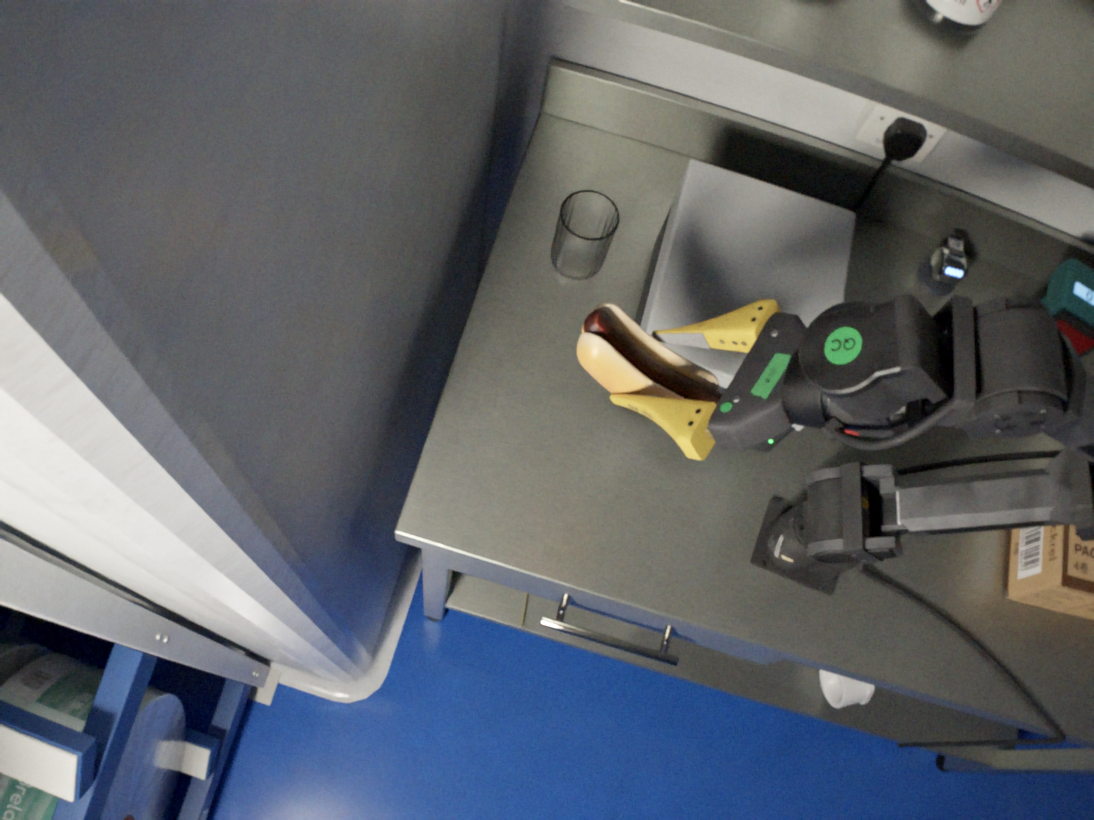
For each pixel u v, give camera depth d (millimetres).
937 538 959
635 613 964
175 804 1666
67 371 291
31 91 215
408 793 1683
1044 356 464
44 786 909
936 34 637
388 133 600
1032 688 914
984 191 975
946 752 1504
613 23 941
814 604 936
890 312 478
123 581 815
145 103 276
